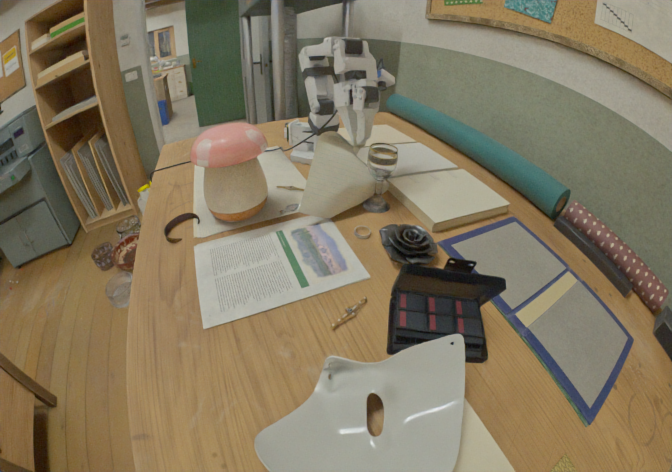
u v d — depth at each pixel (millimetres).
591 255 386
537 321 293
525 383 241
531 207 509
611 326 276
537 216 485
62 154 1432
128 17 1334
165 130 3727
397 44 873
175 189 510
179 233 407
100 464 707
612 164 368
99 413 879
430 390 221
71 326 1186
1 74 790
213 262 360
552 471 162
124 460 758
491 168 589
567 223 438
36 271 1469
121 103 1732
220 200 385
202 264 357
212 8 2513
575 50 332
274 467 160
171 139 3346
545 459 176
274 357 270
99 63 1187
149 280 334
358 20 1016
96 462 706
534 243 409
